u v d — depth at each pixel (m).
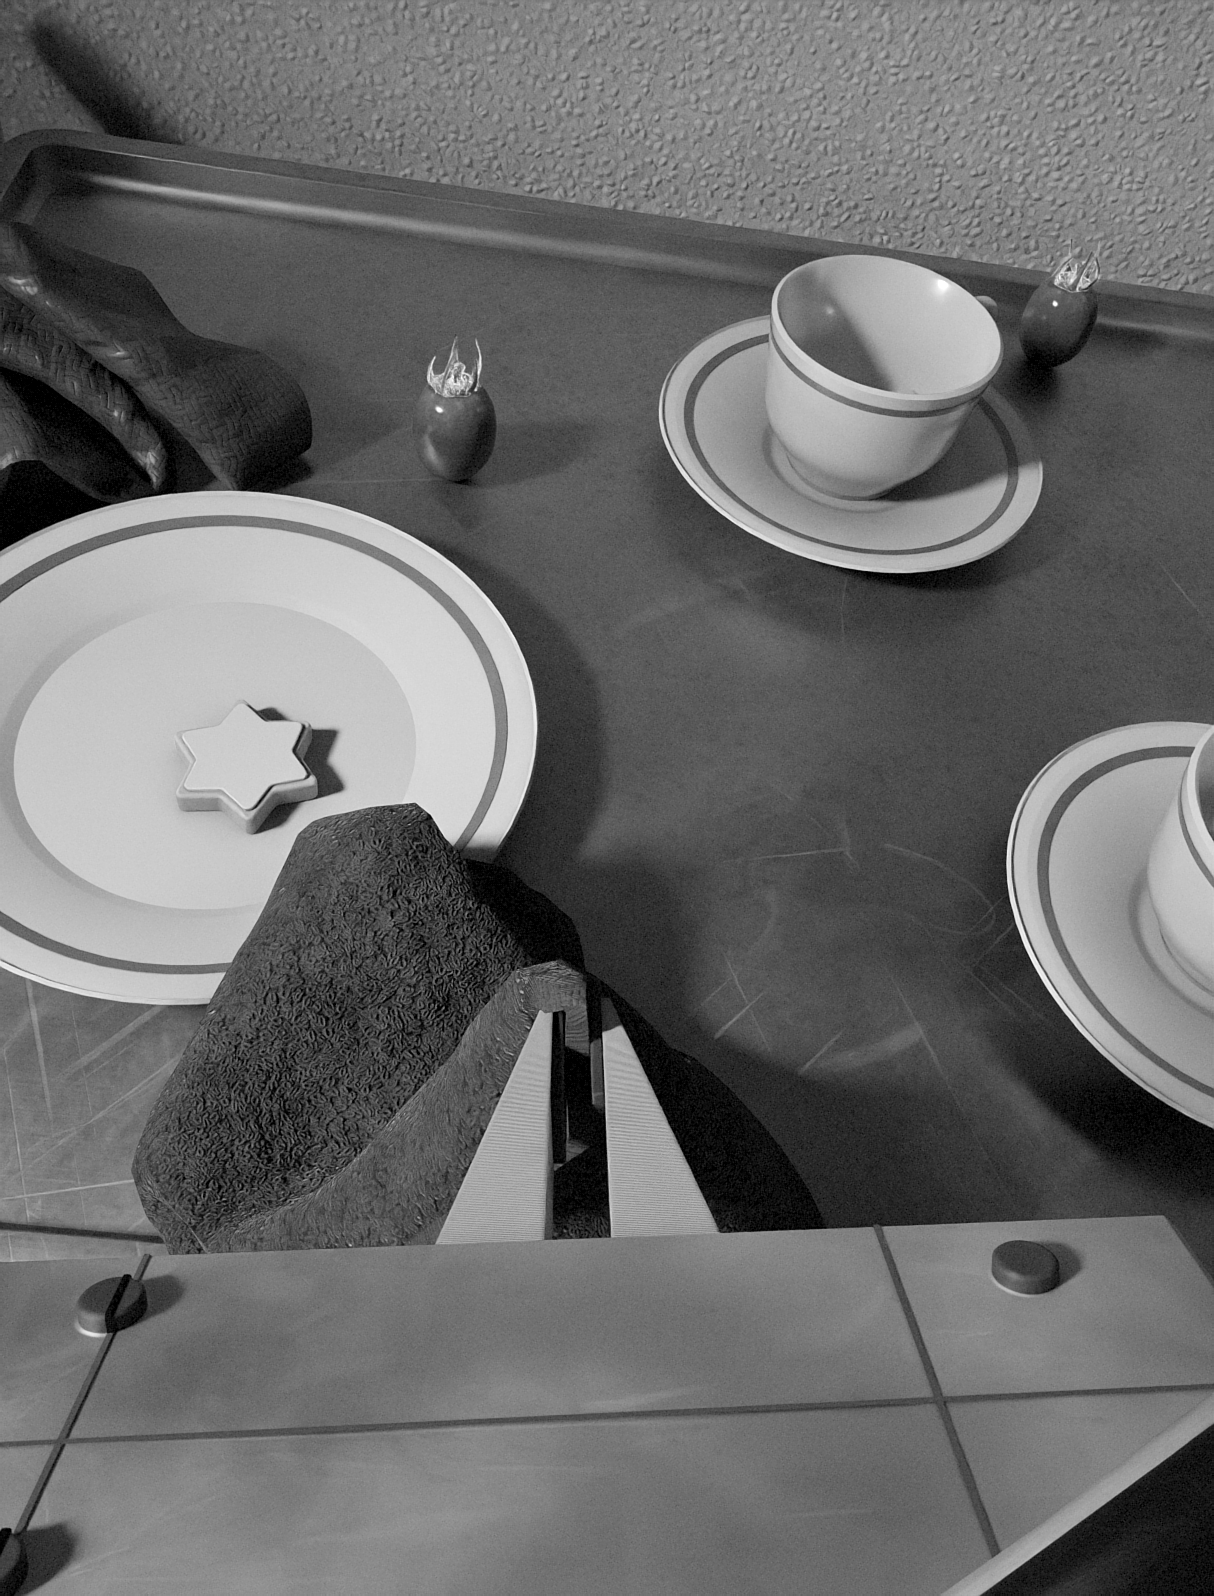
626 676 0.464
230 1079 0.315
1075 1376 0.116
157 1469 0.108
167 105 0.623
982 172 0.630
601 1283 0.129
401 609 0.453
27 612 0.432
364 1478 0.107
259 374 0.479
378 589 0.457
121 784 0.407
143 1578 0.099
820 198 0.643
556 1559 0.099
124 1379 0.118
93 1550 0.101
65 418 0.474
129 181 0.593
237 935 0.376
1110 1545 0.052
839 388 0.468
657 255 0.609
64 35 0.601
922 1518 0.102
